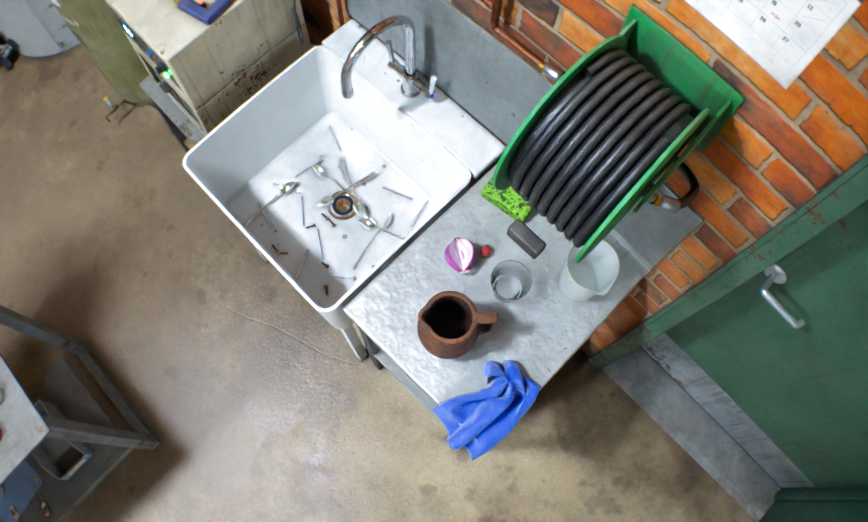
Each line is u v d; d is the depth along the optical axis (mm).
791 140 882
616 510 2223
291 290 2433
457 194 1623
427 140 1680
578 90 861
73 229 2493
